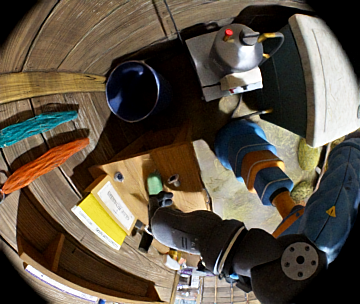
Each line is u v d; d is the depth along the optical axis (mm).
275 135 1017
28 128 248
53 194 333
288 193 411
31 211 219
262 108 752
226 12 369
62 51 296
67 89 460
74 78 503
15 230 128
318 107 250
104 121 738
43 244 203
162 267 836
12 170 191
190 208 491
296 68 293
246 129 910
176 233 119
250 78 413
